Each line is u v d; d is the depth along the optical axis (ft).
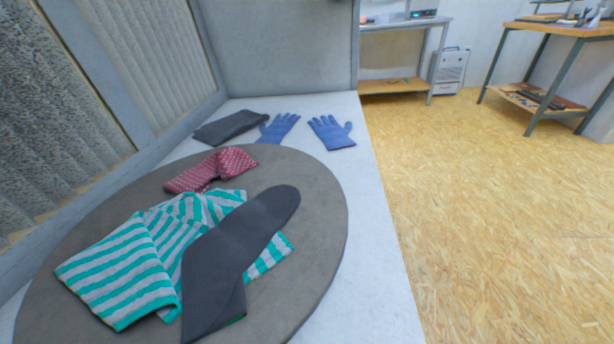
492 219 4.273
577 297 3.106
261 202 1.127
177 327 0.713
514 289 3.260
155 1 2.077
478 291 3.283
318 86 3.161
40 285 0.879
